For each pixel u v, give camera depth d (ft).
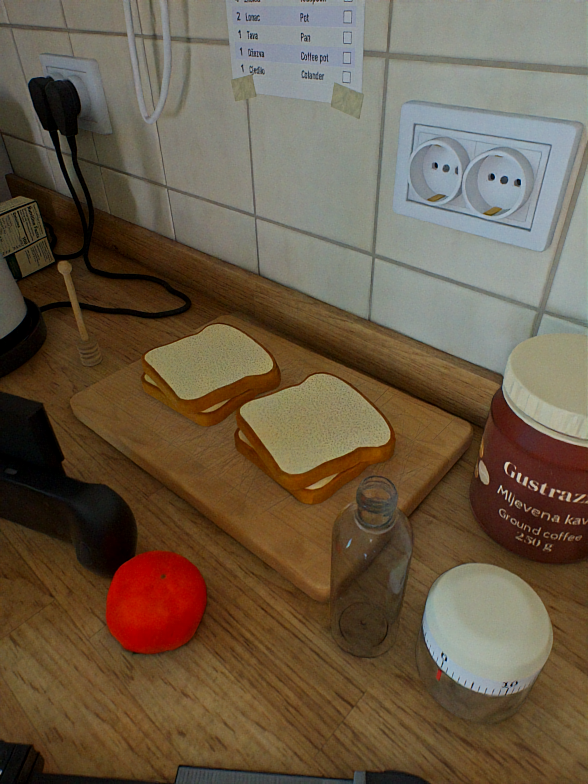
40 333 1.916
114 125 2.183
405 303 1.583
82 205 2.620
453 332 1.514
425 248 1.449
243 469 1.350
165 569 1.015
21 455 1.121
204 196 1.996
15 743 0.864
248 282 1.967
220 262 2.067
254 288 1.959
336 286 1.744
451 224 1.326
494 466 1.135
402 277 1.546
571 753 0.900
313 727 0.940
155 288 2.268
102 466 1.453
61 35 2.147
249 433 1.336
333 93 1.419
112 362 1.842
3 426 1.079
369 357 1.715
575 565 1.179
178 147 1.968
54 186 2.816
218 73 1.668
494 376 1.454
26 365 1.841
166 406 1.554
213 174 1.904
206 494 1.288
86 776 0.863
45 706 0.978
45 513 1.110
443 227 1.384
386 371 1.692
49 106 2.174
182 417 1.514
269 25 1.458
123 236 2.447
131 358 1.858
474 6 1.104
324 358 1.726
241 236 1.956
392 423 1.472
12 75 2.572
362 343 1.708
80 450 1.504
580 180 1.126
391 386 1.699
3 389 1.736
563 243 1.207
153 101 1.947
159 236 2.287
